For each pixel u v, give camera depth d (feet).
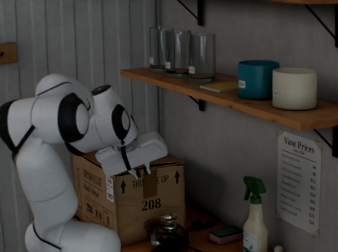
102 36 8.954
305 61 6.891
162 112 9.645
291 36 6.996
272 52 7.317
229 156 8.411
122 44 9.114
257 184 7.442
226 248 7.984
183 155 9.361
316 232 7.253
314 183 7.136
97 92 6.822
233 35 7.864
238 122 8.115
